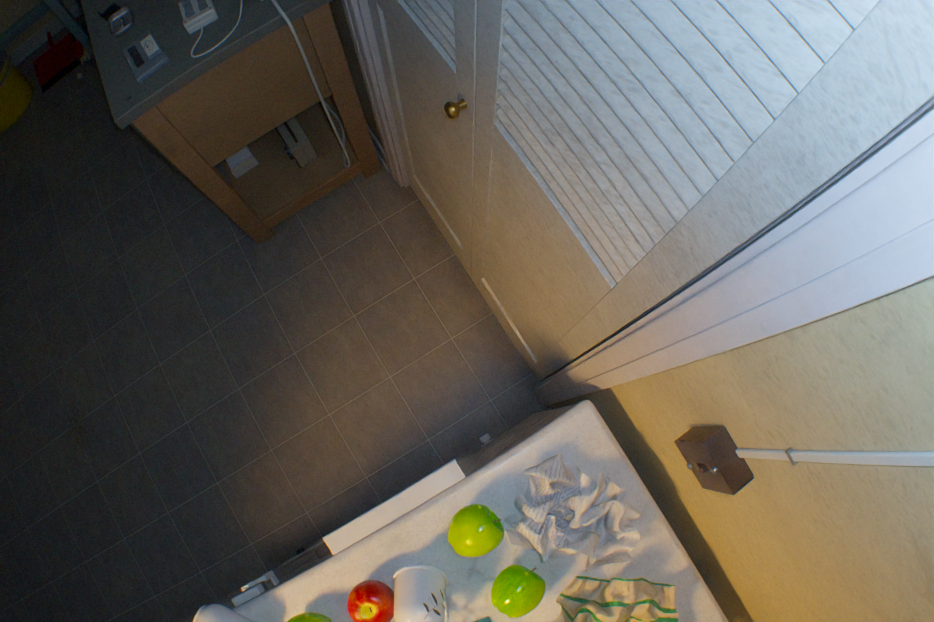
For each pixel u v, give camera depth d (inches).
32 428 67.00
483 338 69.95
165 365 69.25
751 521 24.96
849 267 10.45
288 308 70.91
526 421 56.71
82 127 77.96
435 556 33.13
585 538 30.86
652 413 31.36
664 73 15.07
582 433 34.79
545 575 32.79
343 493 65.78
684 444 24.83
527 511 32.24
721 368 20.39
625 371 29.67
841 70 9.16
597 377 35.76
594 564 31.36
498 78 26.61
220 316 70.71
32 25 78.18
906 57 7.48
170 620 61.44
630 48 16.18
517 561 33.02
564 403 55.75
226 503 65.32
